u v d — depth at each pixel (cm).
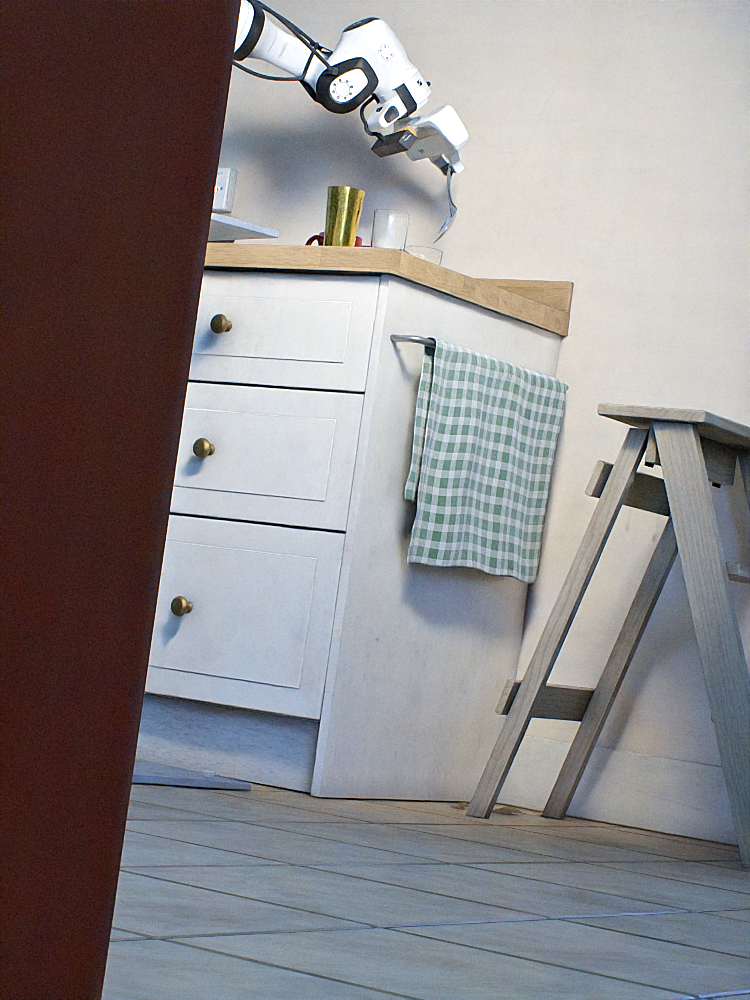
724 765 372.1
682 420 380.8
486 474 415.3
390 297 397.1
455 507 406.1
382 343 396.3
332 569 395.8
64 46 13.6
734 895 319.2
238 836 307.4
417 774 415.8
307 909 239.8
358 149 475.0
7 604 13.6
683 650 423.4
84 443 14.0
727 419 386.6
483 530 415.7
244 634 403.7
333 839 321.4
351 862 293.4
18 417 13.5
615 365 437.7
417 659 412.8
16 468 13.5
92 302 13.9
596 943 244.2
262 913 231.7
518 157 454.4
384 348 396.9
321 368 401.9
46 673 13.9
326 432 399.5
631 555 431.3
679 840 408.4
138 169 14.2
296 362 404.8
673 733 422.6
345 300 400.8
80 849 14.2
